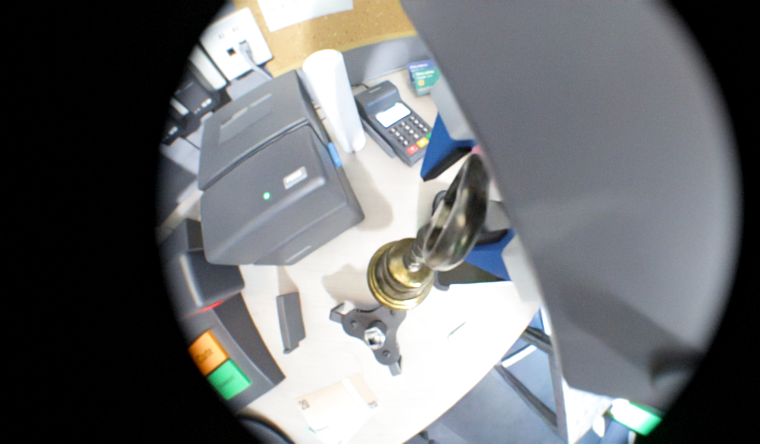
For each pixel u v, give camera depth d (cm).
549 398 78.5
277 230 11.2
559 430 26.5
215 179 8.6
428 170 6.1
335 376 15.8
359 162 26.8
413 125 26.9
